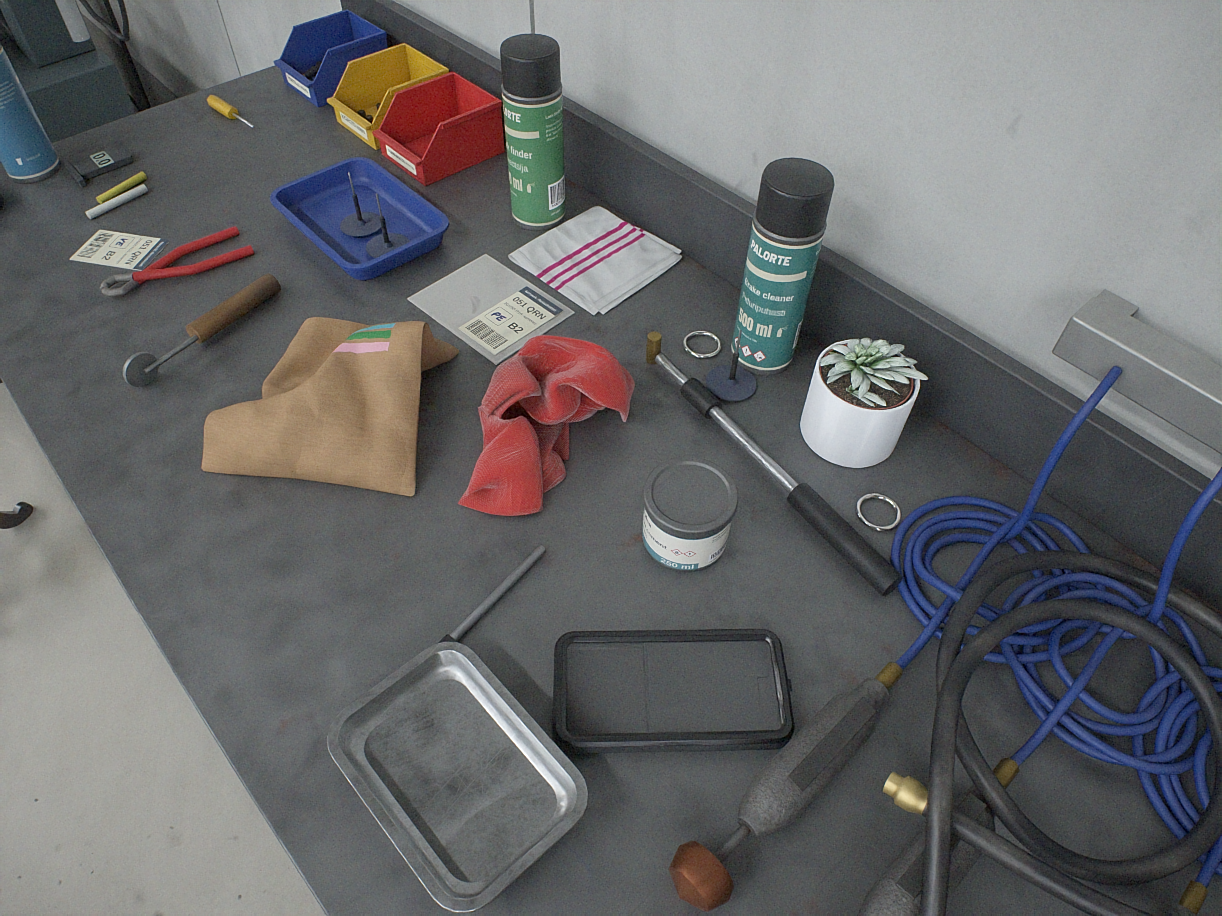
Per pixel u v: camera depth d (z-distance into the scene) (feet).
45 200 3.381
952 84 2.198
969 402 2.561
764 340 2.694
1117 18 1.818
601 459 2.561
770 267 2.480
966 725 1.882
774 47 2.562
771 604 2.252
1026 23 1.972
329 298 3.011
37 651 5.231
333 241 3.219
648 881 1.800
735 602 2.254
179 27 6.786
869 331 2.719
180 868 4.446
